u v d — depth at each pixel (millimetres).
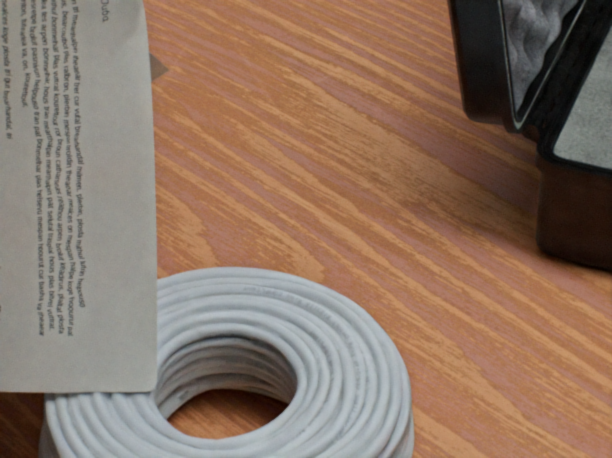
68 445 622
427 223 829
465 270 796
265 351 680
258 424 703
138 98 633
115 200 636
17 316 636
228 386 710
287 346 672
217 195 848
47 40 614
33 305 636
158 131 900
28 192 627
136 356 641
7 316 636
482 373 732
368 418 630
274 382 689
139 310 642
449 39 990
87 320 639
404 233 821
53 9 613
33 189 627
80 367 638
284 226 826
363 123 909
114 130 631
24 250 632
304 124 907
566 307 772
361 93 936
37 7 610
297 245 812
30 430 698
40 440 670
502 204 844
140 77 633
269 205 841
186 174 865
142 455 610
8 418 705
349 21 1009
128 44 630
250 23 1005
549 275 793
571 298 778
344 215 834
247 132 900
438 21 1010
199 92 936
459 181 861
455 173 867
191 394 698
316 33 995
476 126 907
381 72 956
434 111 920
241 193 850
